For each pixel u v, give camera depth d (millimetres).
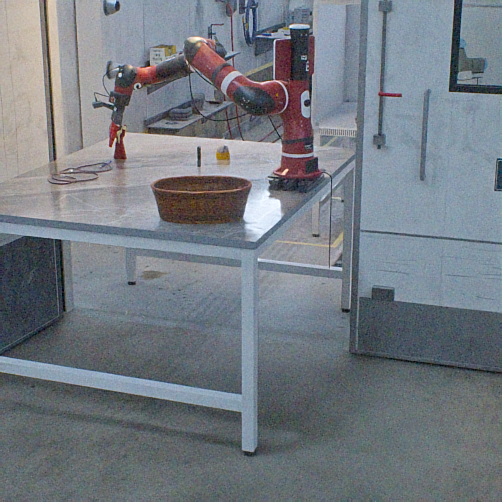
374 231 4240
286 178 3994
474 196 4059
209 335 4679
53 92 4606
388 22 3959
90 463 3545
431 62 3953
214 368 4323
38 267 4614
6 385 4158
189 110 7438
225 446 3663
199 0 8011
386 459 3573
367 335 4396
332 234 6256
